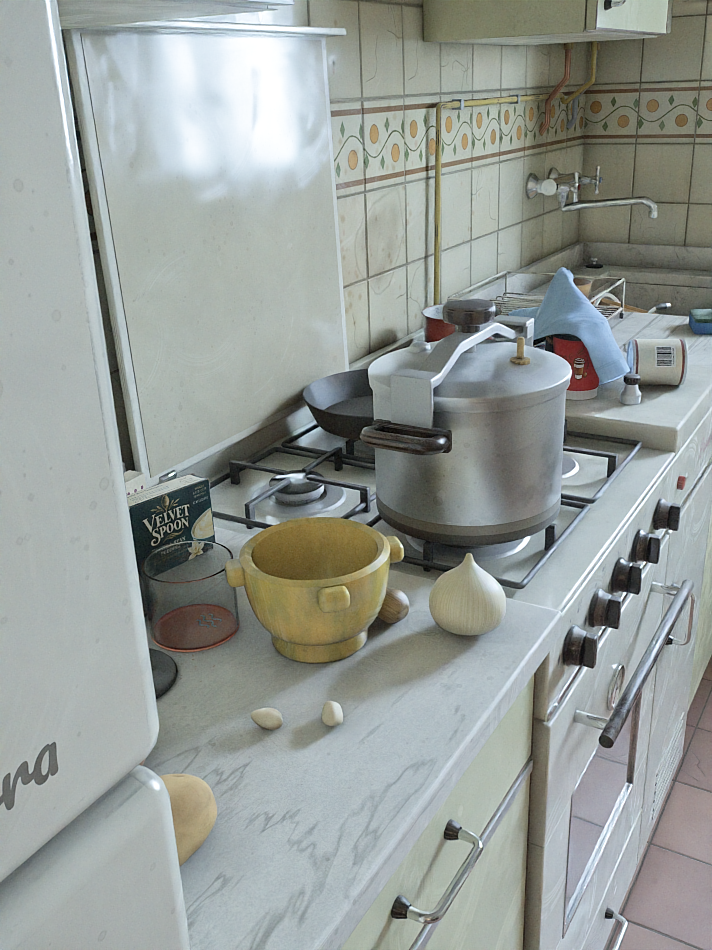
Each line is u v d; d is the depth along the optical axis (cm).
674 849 180.1
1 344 30.1
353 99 156.0
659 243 256.5
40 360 31.5
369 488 121.3
